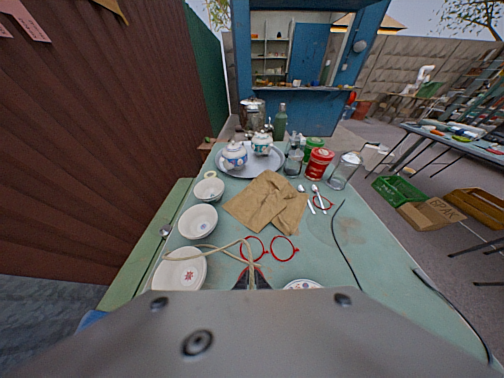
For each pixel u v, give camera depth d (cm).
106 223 57.9
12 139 32.7
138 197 74.6
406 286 25.1
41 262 37.2
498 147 76.8
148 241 63.9
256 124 90.5
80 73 47.2
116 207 61.7
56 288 40.8
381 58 315.0
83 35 47.6
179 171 119.4
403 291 24.5
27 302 34.0
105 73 56.0
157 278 22.5
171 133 109.7
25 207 34.7
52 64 40.7
